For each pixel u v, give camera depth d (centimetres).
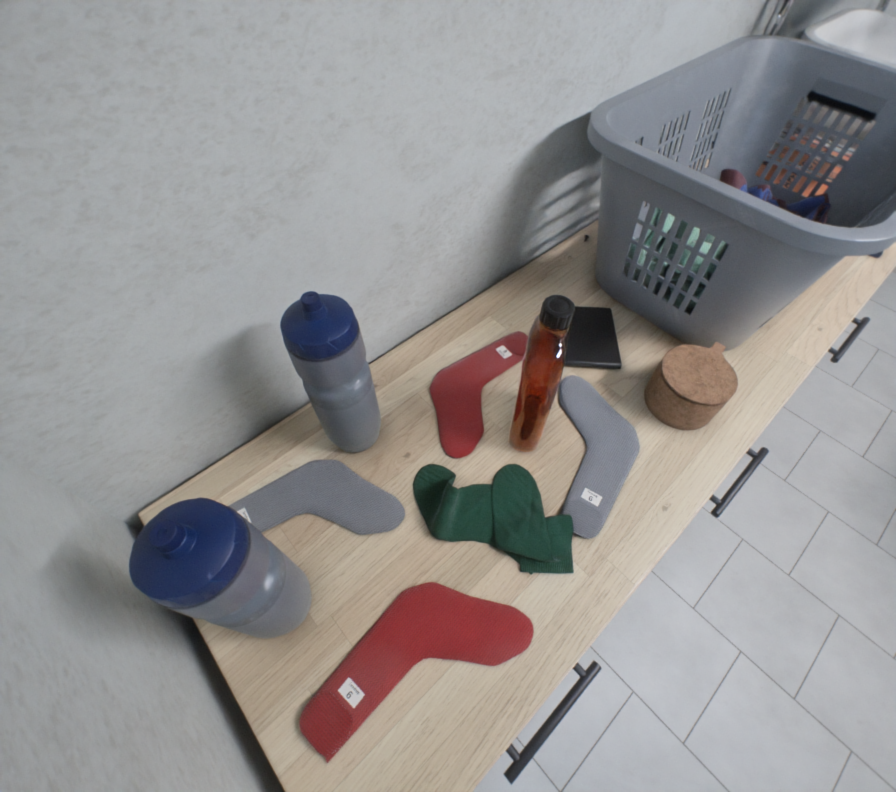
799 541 142.0
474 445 57.3
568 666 43.8
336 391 45.8
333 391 45.7
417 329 71.1
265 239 43.5
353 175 45.8
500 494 53.5
